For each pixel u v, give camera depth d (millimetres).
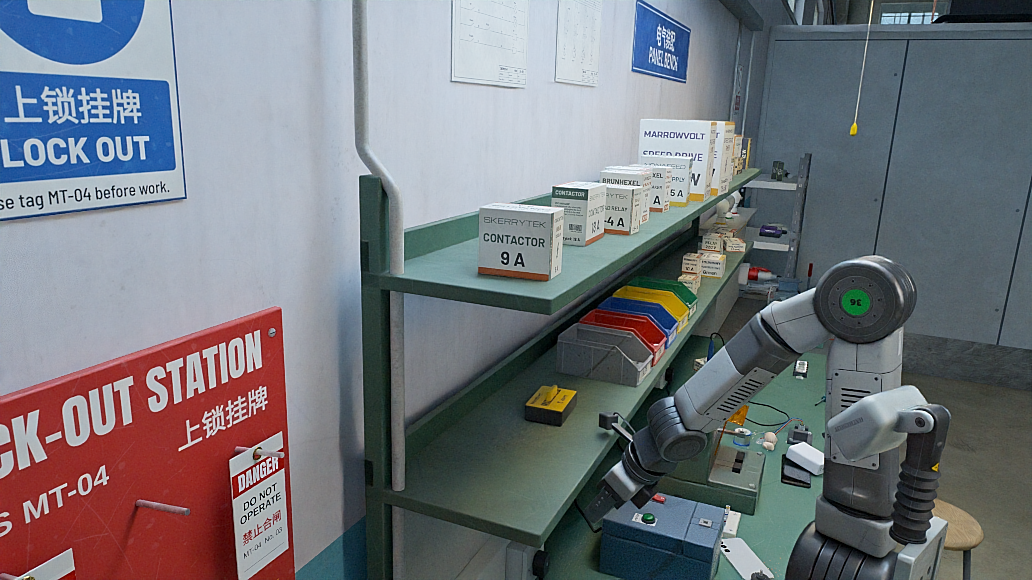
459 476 999
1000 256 4886
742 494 1748
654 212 1514
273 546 793
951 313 5081
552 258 880
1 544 546
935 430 690
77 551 606
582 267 960
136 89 623
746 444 2122
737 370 940
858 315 830
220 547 760
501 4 1239
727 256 2625
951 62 4766
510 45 1293
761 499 1826
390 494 953
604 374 1365
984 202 4857
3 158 531
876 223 5155
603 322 1588
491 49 1227
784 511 1774
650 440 1061
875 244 5186
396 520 967
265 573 832
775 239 4102
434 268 923
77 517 602
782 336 899
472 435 1125
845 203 5210
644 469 1063
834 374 863
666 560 1443
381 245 878
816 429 2249
